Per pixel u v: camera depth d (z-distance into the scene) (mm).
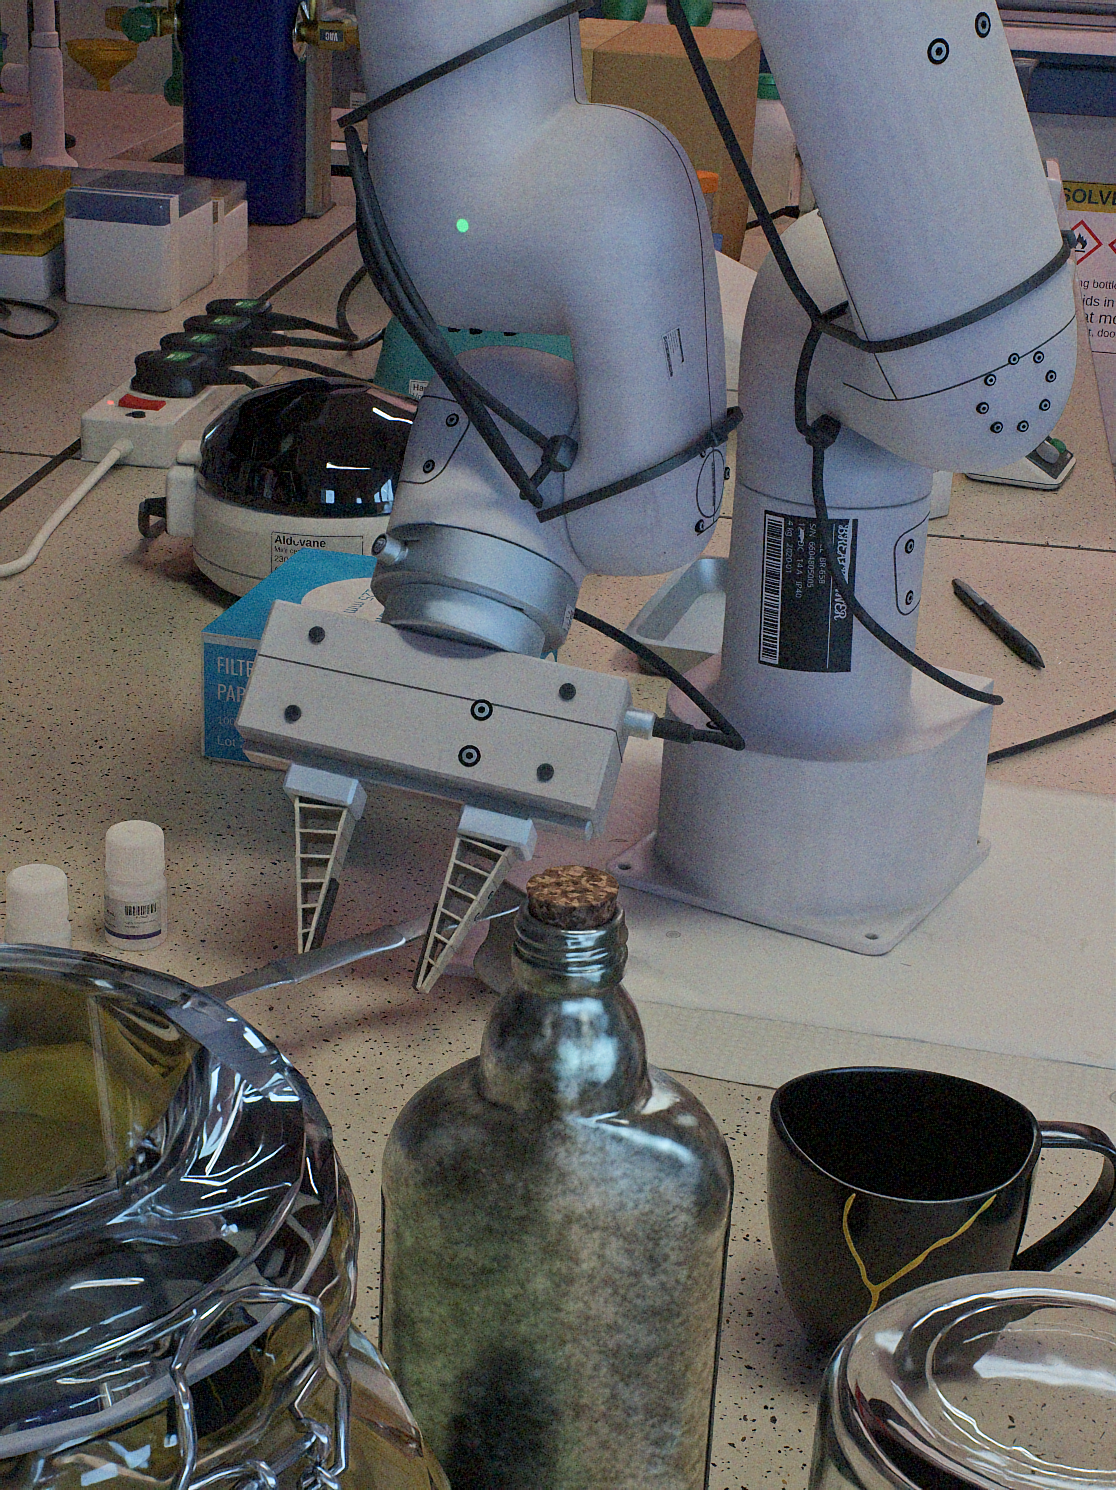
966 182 843
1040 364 885
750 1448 727
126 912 987
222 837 1098
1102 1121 907
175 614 1362
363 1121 884
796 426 951
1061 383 897
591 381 898
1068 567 1512
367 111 895
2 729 1201
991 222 852
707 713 948
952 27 822
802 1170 726
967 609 1431
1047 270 870
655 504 917
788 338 964
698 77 888
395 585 947
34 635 1321
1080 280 4178
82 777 1152
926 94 826
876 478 988
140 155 2783
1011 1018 974
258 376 1804
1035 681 1327
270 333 1775
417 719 928
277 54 2312
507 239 886
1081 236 4151
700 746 1031
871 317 869
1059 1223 844
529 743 922
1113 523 1601
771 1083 919
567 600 947
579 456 917
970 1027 966
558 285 886
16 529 1486
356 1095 900
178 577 1419
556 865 1084
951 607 1433
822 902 1031
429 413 954
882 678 1025
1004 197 852
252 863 1075
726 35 2225
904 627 1025
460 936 923
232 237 2202
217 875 1063
